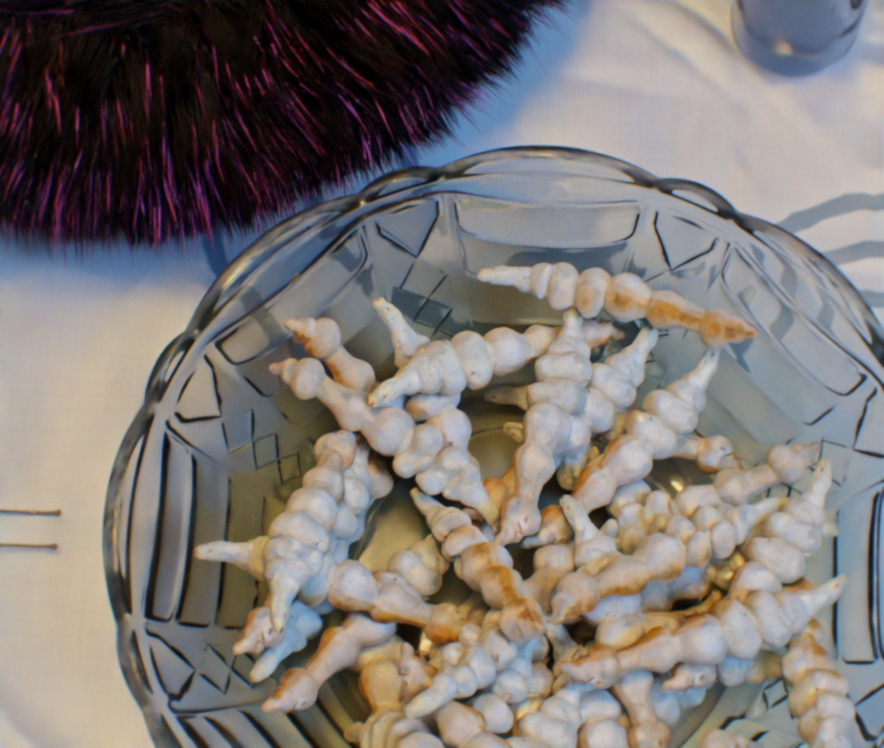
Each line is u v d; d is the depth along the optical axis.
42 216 0.601
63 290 0.639
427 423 0.590
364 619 0.570
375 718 0.558
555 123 0.656
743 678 0.565
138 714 0.596
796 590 0.568
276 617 0.533
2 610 0.607
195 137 0.558
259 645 0.560
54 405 0.628
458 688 0.534
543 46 0.665
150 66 0.554
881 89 0.657
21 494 0.619
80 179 0.567
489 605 0.549
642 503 0.590
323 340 0.583
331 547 0.574
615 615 0.560
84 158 0.562
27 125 0.559
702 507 0.571
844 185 0.646
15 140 0.564
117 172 0.569
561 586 0.548
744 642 0.545
